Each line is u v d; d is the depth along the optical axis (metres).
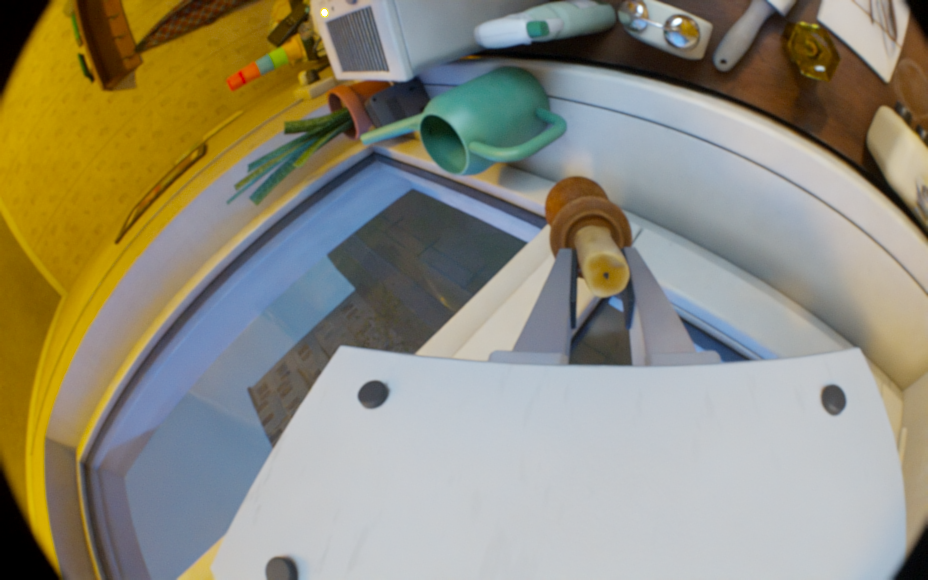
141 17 0.461
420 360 0.060
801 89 0.177
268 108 0.814
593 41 0.352
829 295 0.186
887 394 0.099
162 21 0.553
